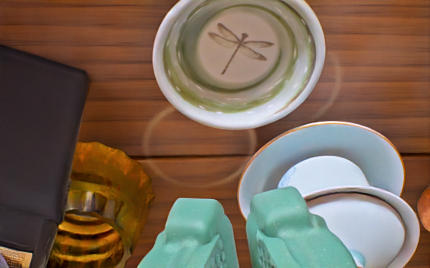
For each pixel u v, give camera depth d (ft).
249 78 1.183
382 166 1.324
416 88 1.254
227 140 1.313
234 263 0.597
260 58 1.157
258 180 1.335
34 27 1.125
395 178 1.328
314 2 1.122
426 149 1.358
